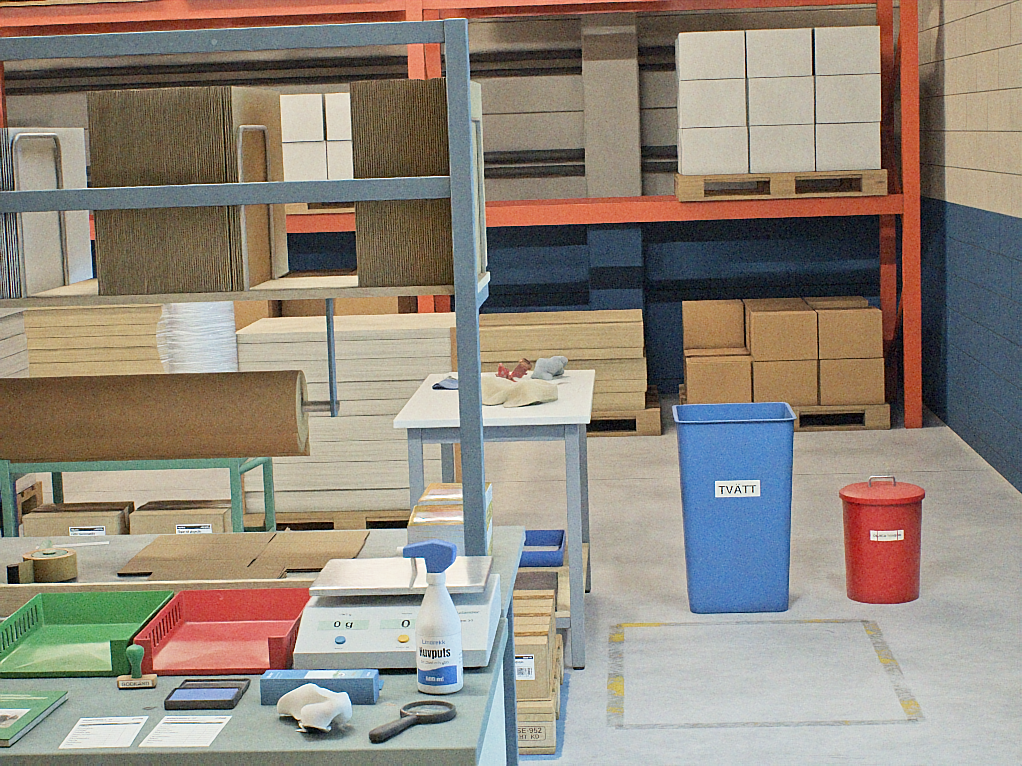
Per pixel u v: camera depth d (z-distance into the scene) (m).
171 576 3.807
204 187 3.531
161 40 3.496
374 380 8.466
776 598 7.080
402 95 3.527
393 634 3.208
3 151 3.582
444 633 3.037
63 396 3.659
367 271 3.572
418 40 3.471
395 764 2.797
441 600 3.045
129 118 3.559
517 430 6.332
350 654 3.172
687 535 7.071
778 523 7.032
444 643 3.038
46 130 3.805
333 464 8.519
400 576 3.350
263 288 3.636
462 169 3.491
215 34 3.490
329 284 3.678
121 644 3.205
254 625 3.513
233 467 5.545
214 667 3.241
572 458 6.328
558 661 6.051
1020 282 9.014
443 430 6.345
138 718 2.977
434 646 3.038
